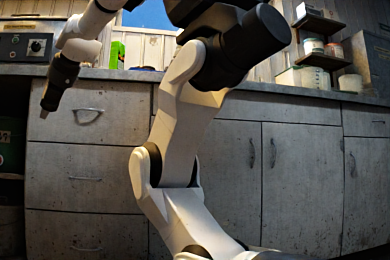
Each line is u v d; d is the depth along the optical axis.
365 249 1.340
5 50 1.081
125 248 1.068
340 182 1.345
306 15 1.966
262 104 1.296
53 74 0.799
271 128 1.289
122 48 1.214
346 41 2.146
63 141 1.071
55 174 1.046
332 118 1.385
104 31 1.810
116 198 1.090
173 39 1.920
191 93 0.849
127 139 1.133
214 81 0.761
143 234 1.093
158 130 0.889
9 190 1.518
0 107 1.571
